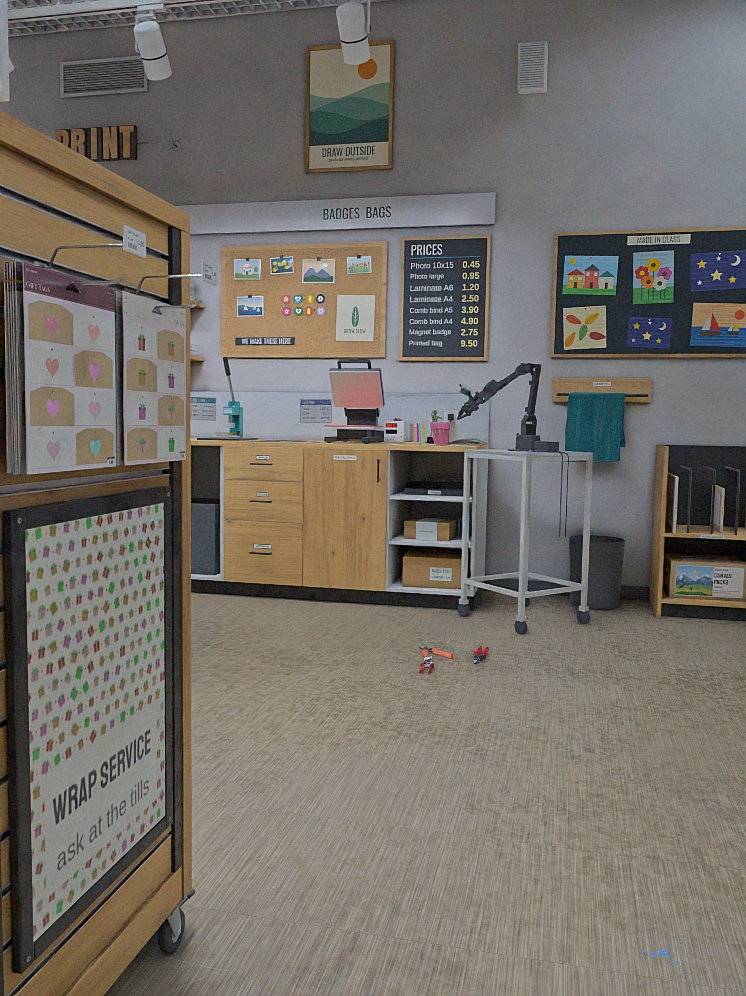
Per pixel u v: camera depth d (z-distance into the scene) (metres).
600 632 4.200
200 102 5.348
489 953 1.646
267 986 1.540
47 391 1.086
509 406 5.076
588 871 1.954
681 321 4.802
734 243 4.707
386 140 5.096
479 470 4.650
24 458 1.063
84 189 1.226
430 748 2.673
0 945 1.088
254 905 1.795
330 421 5.314
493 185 4.991
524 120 4.922
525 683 3.357
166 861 1.563
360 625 4.261
